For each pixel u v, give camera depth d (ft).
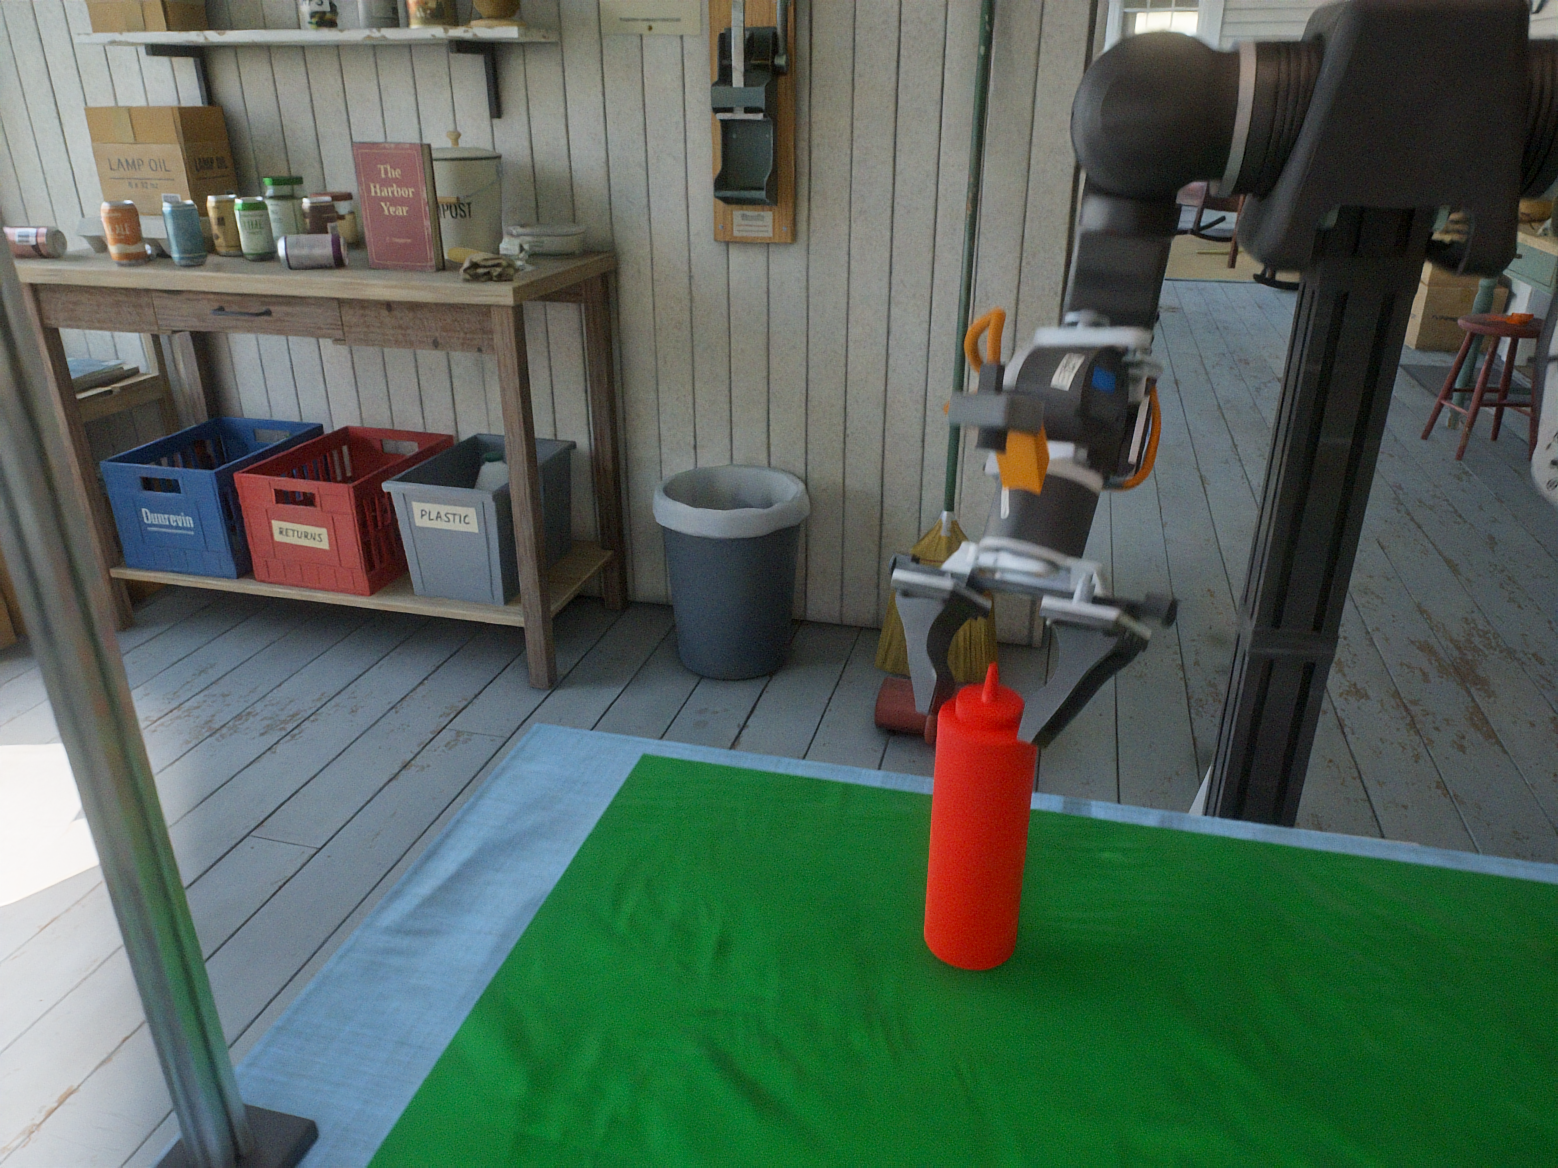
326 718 7.560
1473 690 7.879
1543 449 2.345
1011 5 6.852
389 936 2.253
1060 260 7.359
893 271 7.665
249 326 7.396
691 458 8.613
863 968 2.165
